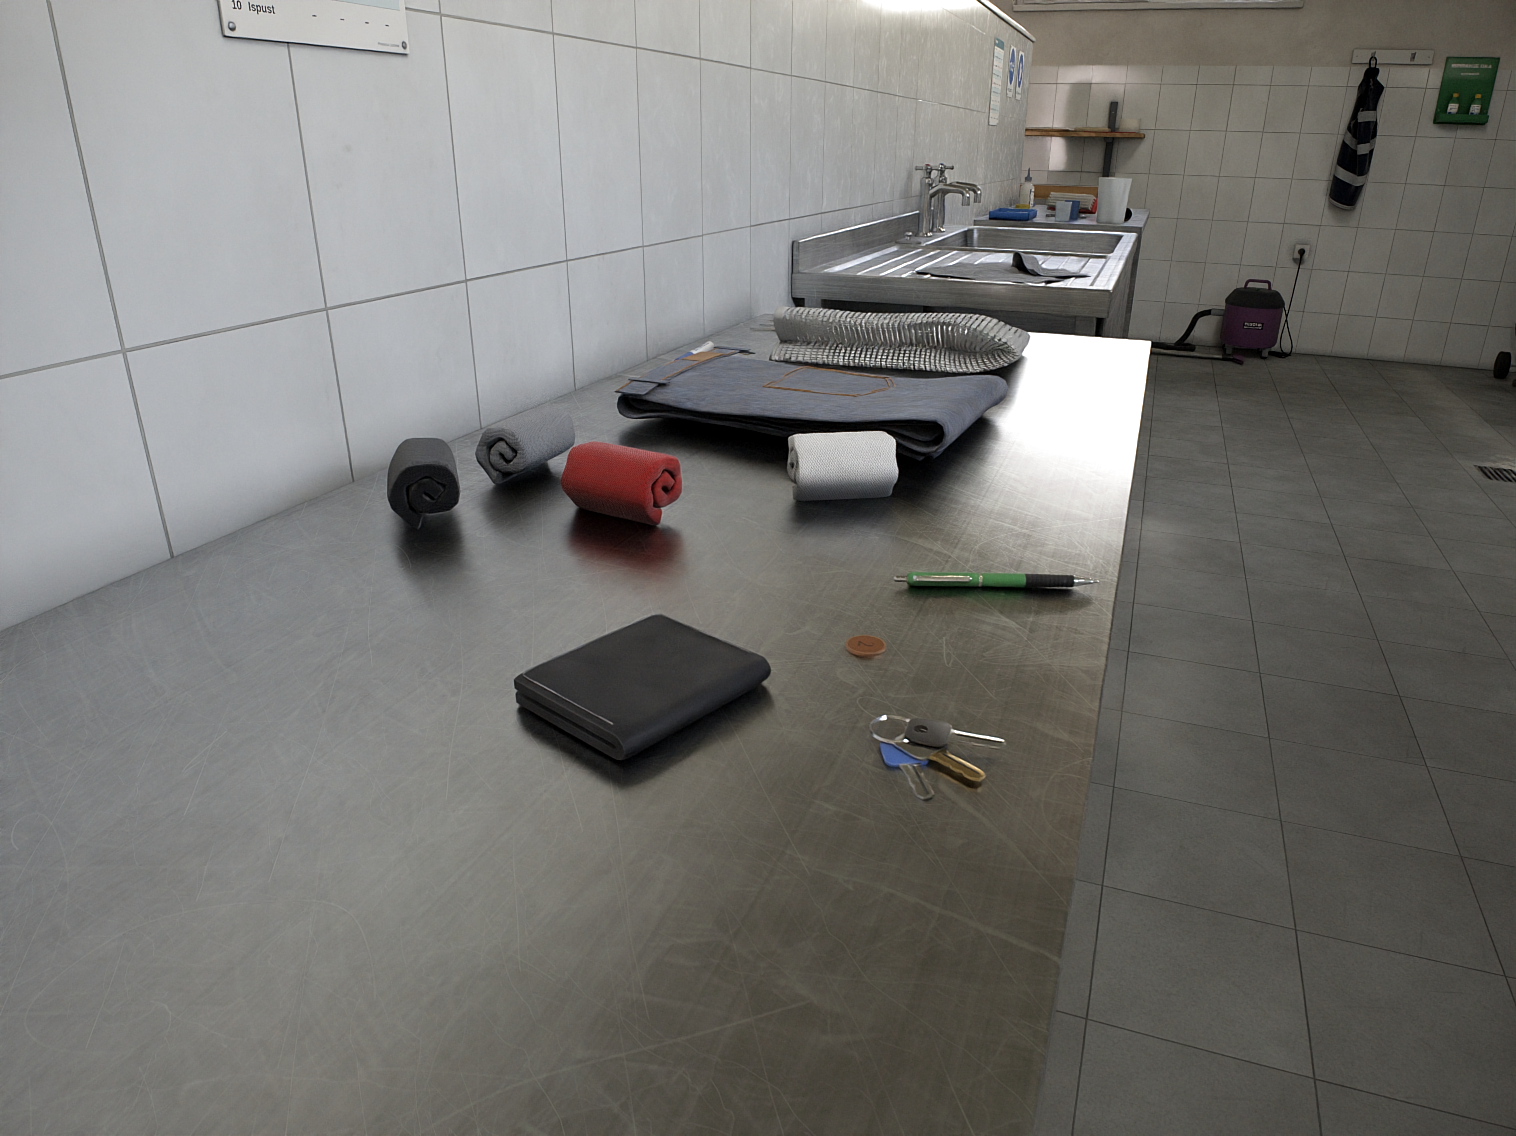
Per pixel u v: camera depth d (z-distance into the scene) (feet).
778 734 1.701
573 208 3.938
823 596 2.217
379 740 1.673
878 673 1.898
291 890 1.332
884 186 8.123
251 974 1.193
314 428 2.859
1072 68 19.268
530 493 2.850
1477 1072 4.261
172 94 2.276
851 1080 1.067
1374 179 18.123
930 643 2.012
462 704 1.783
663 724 1.648
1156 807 6.067
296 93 2.607
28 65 1.964
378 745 1.659
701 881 1.360
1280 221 18.949
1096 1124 4.070
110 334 2.233
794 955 1.236
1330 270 18.944
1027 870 1.383
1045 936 1.266
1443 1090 4.182
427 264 3.199
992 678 1.882
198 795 1.523
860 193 7.527
